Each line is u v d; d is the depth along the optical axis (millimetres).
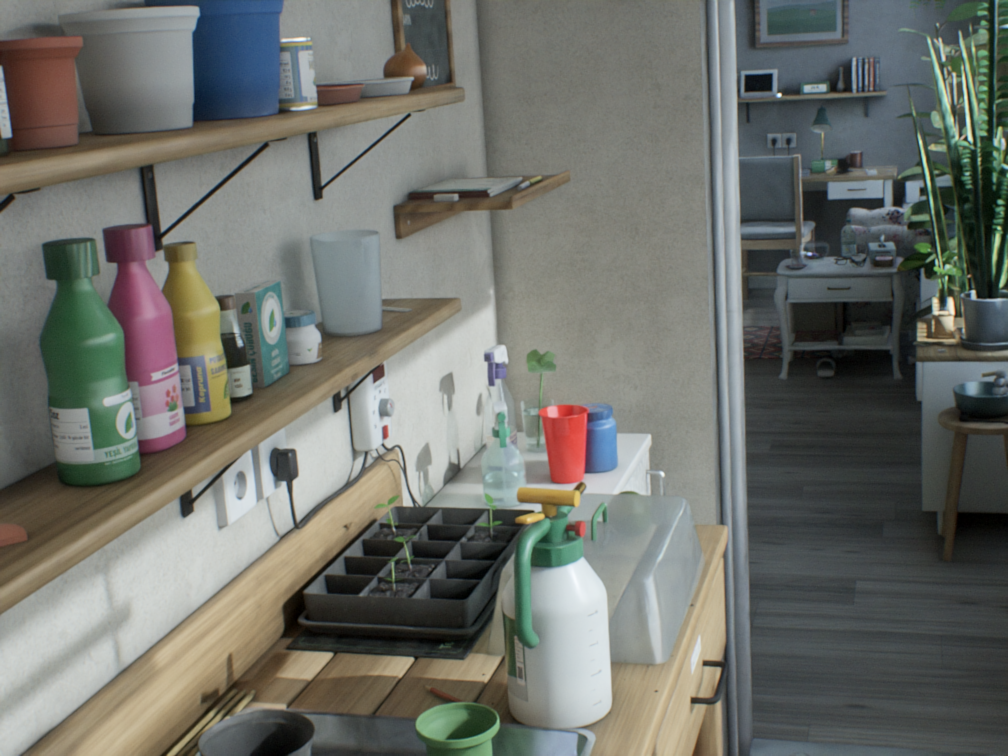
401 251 2554
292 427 2109
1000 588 4279
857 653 3906
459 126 2877
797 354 7391
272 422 1644
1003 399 4365
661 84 2923
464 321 2913
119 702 1607
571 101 2980
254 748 1548
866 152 8947
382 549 2210
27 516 1338
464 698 1796
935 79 4495
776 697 3683
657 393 3082
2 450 1439
